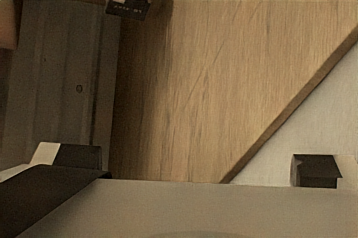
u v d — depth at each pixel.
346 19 0.466
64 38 2.212
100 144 2.178
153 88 1.339
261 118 0.632
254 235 0.130
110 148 2.118
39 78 2.181
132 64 1.754
